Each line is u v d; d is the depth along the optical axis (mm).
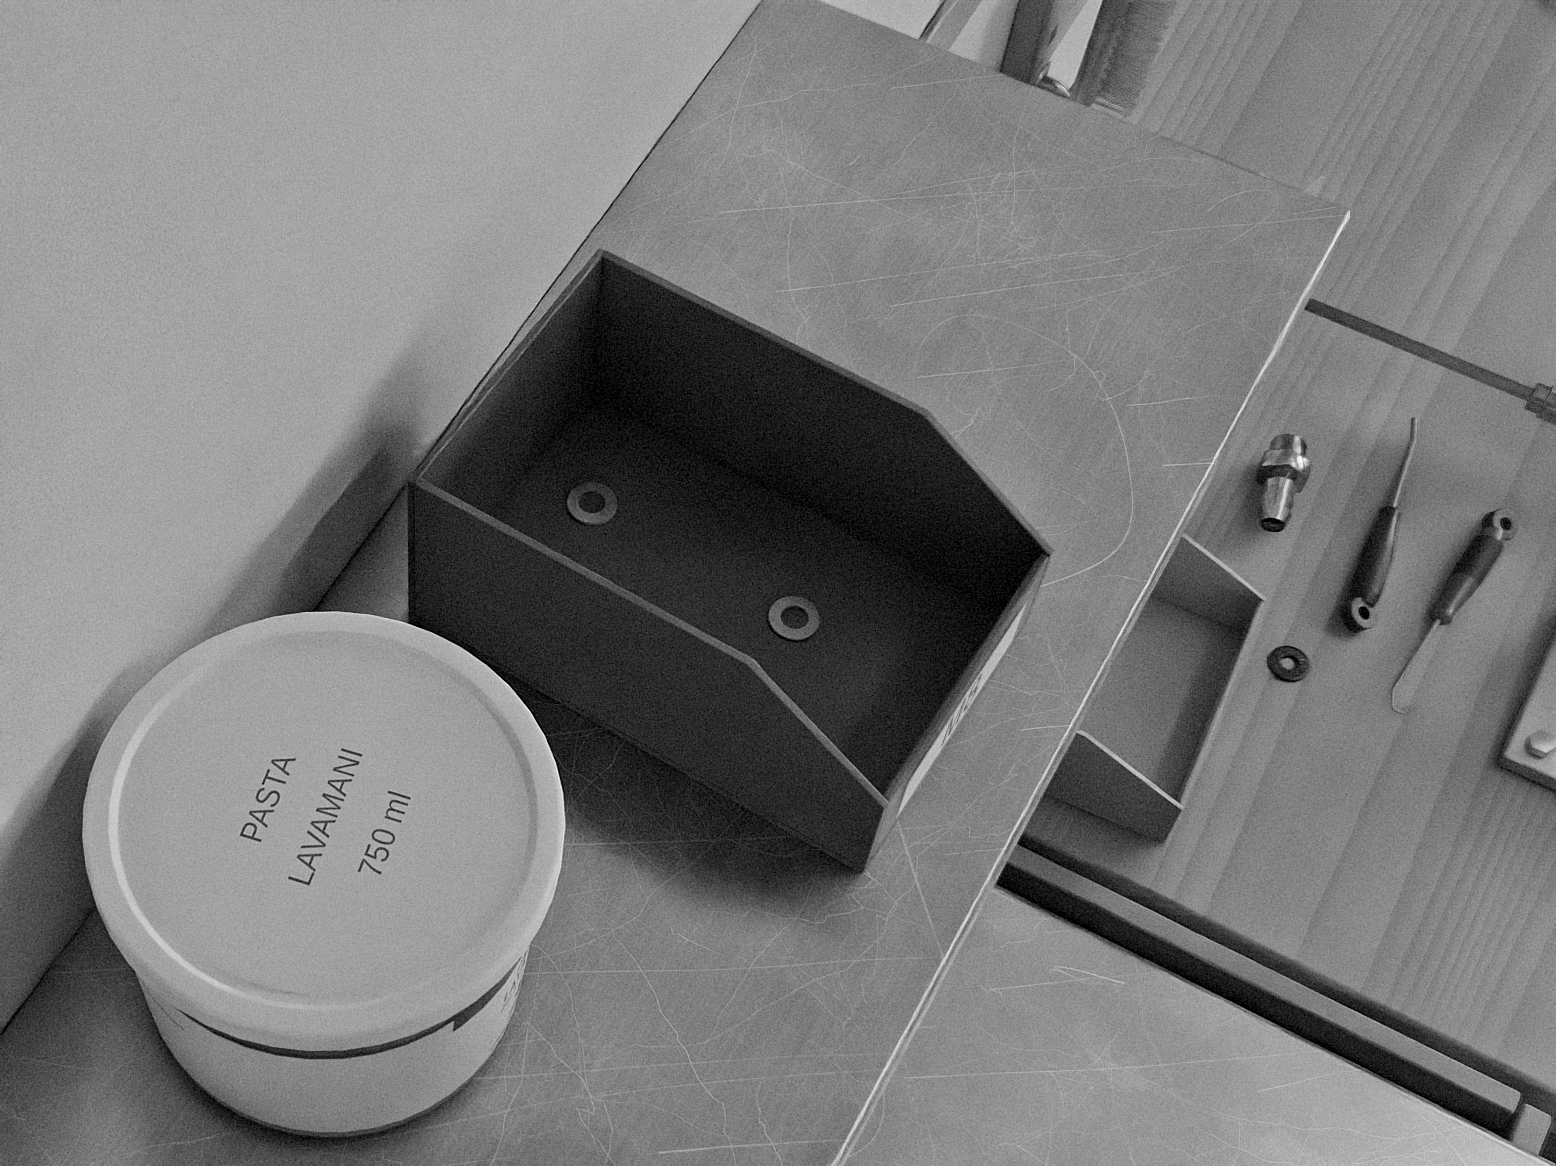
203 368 642
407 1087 678
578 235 871
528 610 748
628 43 825
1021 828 758
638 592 796
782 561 800
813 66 919
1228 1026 1269
